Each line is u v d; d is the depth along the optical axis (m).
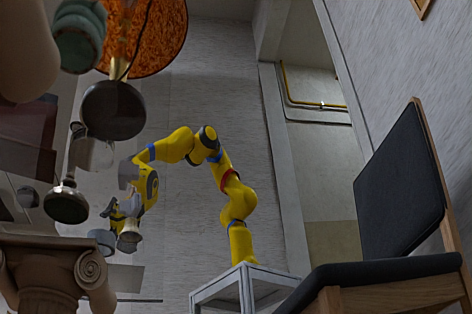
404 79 1.374
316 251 2.743
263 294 1.719
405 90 1.368
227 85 3.403
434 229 0.908
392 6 1.438
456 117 1.078
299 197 2.954
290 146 3.194
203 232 2.649
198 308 1.603
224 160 1.856
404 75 1.373
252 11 3.859
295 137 3.255
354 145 3.355
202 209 2.738
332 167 3.173
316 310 0.707
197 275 2.482
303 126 3.339
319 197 2.991
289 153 3.128
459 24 1.045
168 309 2.326
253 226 2.750
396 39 1.421
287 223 2.793
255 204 1.756
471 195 1.001
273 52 3.562
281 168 3.035
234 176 1.839
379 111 1.561
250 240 1.721
